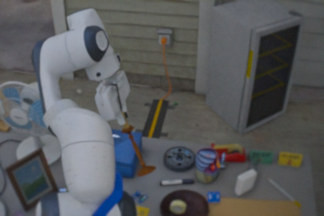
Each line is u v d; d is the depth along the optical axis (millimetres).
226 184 1436
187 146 1637
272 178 1440
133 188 1447
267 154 1503
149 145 1654
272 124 2816
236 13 2525
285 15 2488
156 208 1357
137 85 3353
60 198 751
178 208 1330
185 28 2947
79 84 3392
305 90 3165
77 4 3064
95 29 903
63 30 3188
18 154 1596
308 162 1493
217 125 2850
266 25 2374
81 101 3177
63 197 755
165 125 2881
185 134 2783
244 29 2380
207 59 3008
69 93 3279
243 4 2656
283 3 2873
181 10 2881
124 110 1075
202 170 1415
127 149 1504
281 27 2379
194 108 3041
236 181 1445
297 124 2792
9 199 1397
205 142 2698
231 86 2677
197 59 3030
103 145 746
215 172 1431
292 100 3060
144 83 3335
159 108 3044
